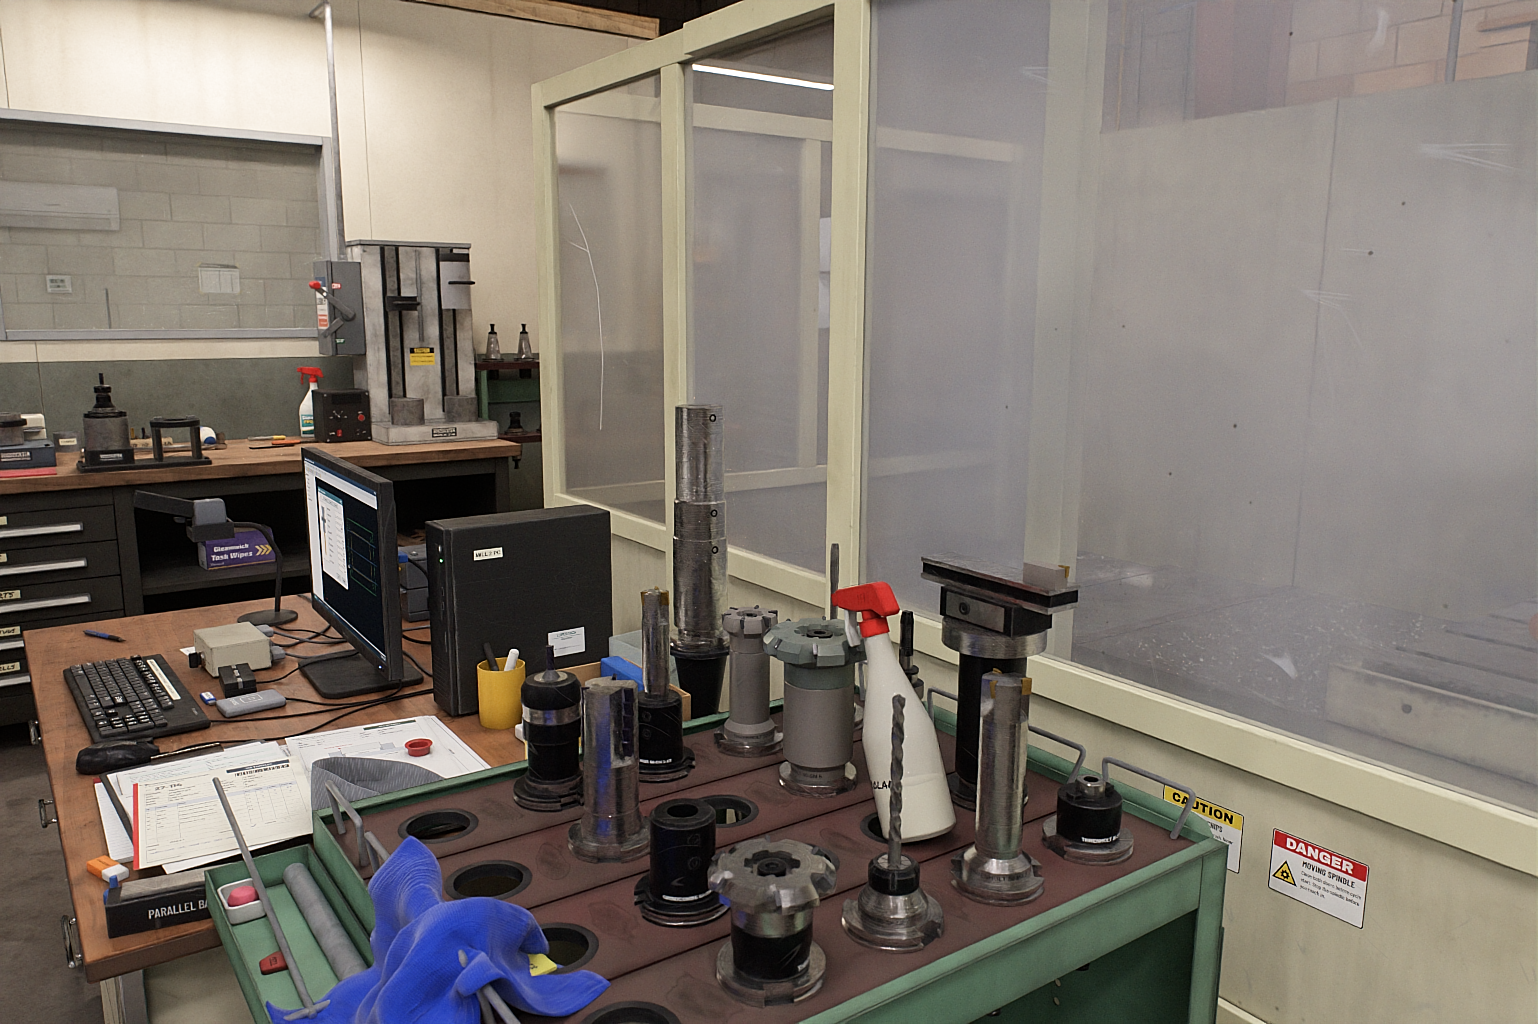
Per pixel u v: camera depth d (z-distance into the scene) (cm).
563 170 512.3
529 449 523.6
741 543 362.7
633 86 526.1
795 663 132.0
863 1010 93.9
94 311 815.6
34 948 253.5
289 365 457.2
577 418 495.4
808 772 137.7
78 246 804.1
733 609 152.1
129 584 371.1
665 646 141.1
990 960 102.2
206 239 850.3
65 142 790.1
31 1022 227.5
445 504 497.6
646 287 546.1
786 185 636.9
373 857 114.3
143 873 138.5
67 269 802.1
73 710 193.5
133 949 122.7
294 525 461.7
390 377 448.9
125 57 408.7
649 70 251.1
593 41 511.4
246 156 857.5
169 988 136.4
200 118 425.5
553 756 132.9
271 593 460.6
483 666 189.6
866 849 123.9
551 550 196.3
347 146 457.3
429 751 175.4
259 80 435.1
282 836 142.8
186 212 839.8
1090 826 121.2
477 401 504.1
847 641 133.9
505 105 492.4
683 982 99.3
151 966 124.1
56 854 296.6
